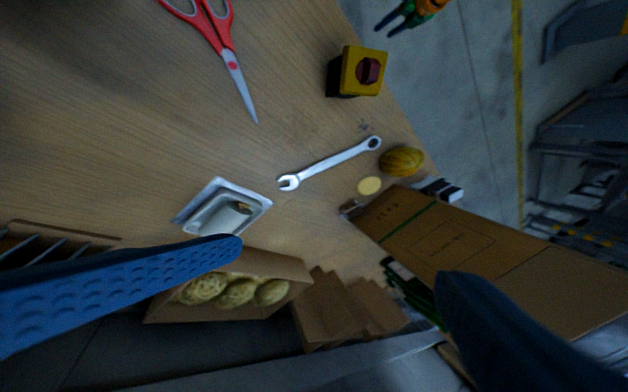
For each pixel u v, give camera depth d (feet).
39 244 0.987
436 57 3.640
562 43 4.258
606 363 13.407
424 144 4.947
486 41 3.796
